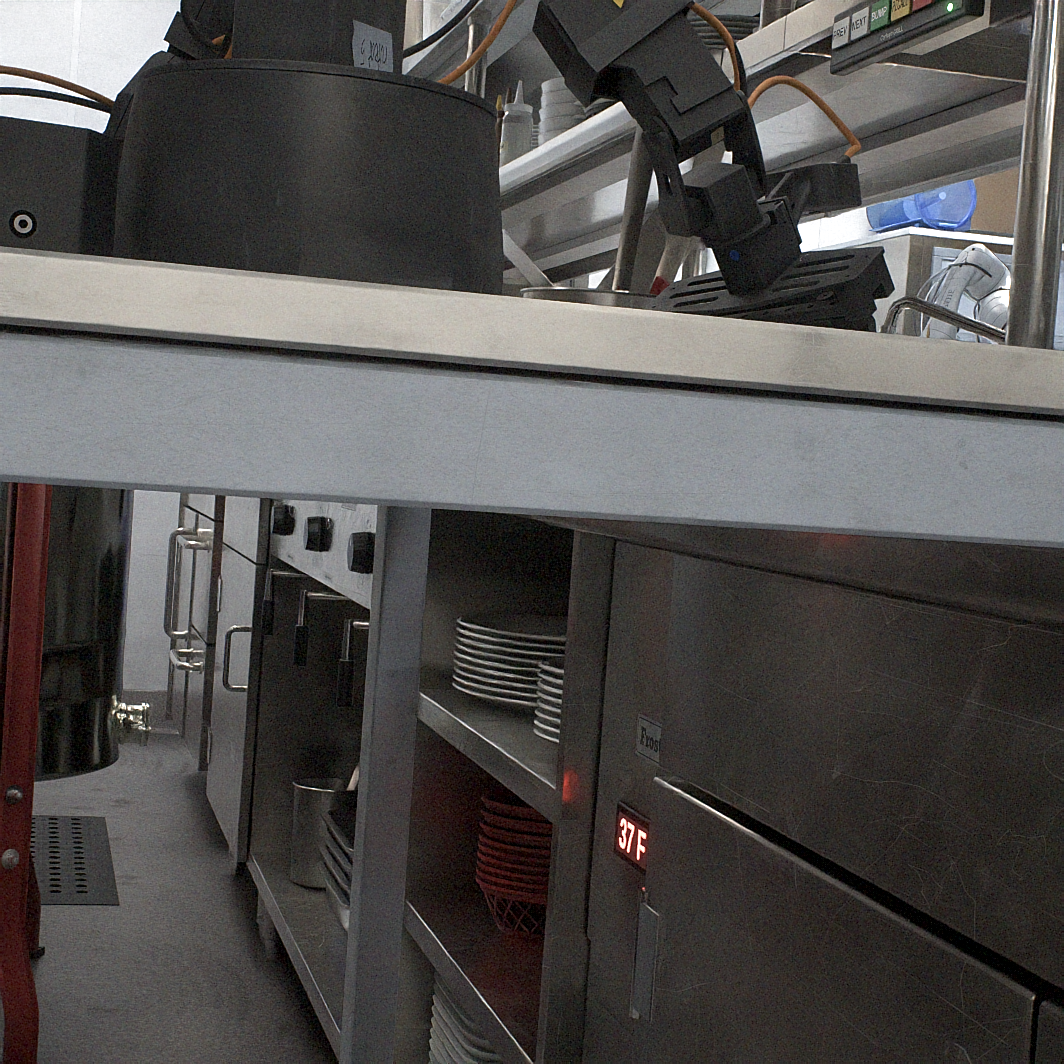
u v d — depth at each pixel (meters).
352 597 2.461
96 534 2.744
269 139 0.582
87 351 0.398
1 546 2.610
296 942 2.775
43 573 2.637
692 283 1.137
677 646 1.152
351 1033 1.427
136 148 0.614
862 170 3.008
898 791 0.852
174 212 0.592
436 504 0.423
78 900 3.640
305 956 2.703
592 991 1.456
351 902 1.450
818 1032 0.911
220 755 3.752
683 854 1.110
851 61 1.892
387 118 0.591
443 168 0.601
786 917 0.957
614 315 0.430
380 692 1.417
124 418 0.401
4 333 0.394
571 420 0.431
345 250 0.586
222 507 4.191
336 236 0.584
